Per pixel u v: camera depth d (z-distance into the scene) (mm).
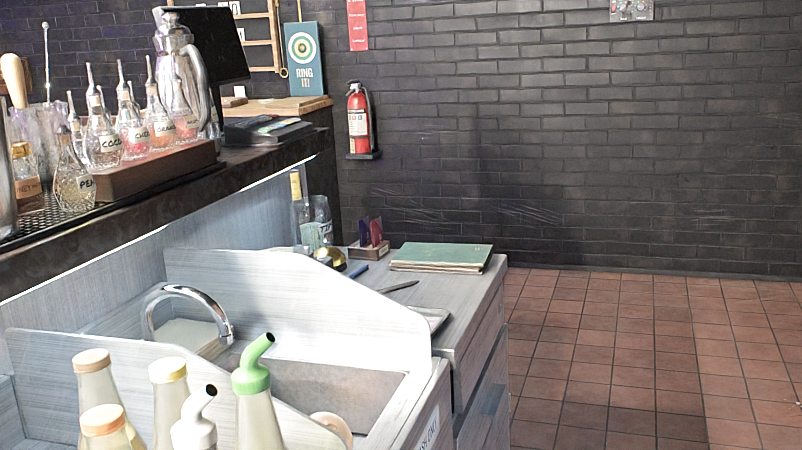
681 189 3415
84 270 1137
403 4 3579
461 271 1538
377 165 3877
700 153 3343
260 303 1250
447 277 1528
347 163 3929
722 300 3231
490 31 3484
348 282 1181
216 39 1603
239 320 1275
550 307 3269
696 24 3191
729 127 3273
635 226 3536
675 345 2839
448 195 3798
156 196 1118
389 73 3705
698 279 3488
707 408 2392
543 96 3495
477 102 3606
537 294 3426
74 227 966
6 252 872
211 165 1287
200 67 1298
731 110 3248
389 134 3802
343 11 3686
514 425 2362
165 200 1135
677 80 3283
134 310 1221
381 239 1694
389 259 1663
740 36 3150
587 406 2448
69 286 1108
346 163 3931
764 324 2973
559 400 2495
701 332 2936
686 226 3459
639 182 3468
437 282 1504
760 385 2513
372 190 3929
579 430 2313
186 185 1188
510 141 3609
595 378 2627
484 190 3727
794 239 3323
